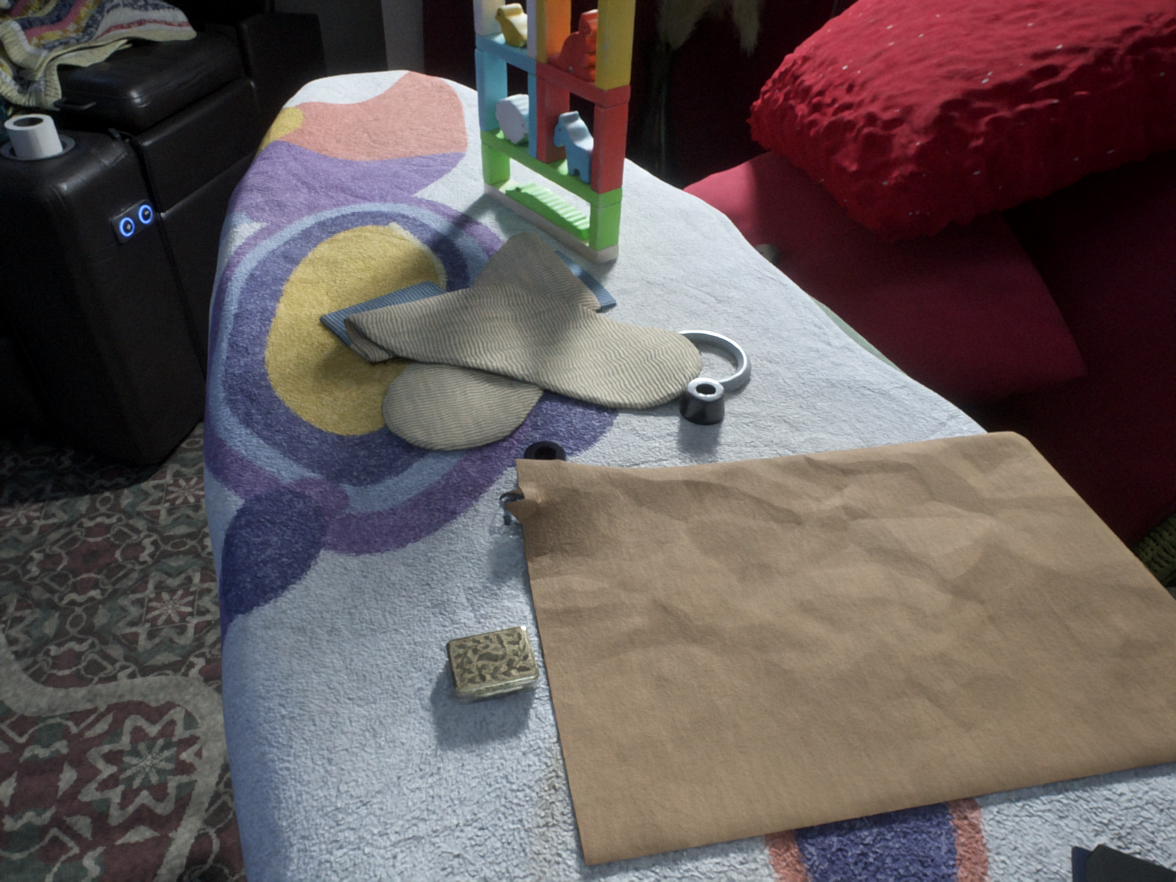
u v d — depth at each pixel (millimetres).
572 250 611
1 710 1312
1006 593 382
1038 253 739
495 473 431
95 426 1606
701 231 638
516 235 585
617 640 355
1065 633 366
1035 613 374
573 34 525
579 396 478
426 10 1910
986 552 401
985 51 640
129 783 1232
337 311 533
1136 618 373
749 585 380
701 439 457
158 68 1510
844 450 452
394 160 719
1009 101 605
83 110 1428
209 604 1476
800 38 2154
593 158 553
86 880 1131
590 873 285
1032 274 677
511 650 340
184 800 1215
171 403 1663
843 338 534
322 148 716
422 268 584
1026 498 428
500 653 339
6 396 1619
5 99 1448
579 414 470
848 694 340
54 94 1448
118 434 1602
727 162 2306
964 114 613
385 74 865
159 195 1530
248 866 294
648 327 526
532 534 390
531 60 565
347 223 627
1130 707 340
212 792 1226
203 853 1161
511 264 569
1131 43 593
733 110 2228
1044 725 332
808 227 812
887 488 432
